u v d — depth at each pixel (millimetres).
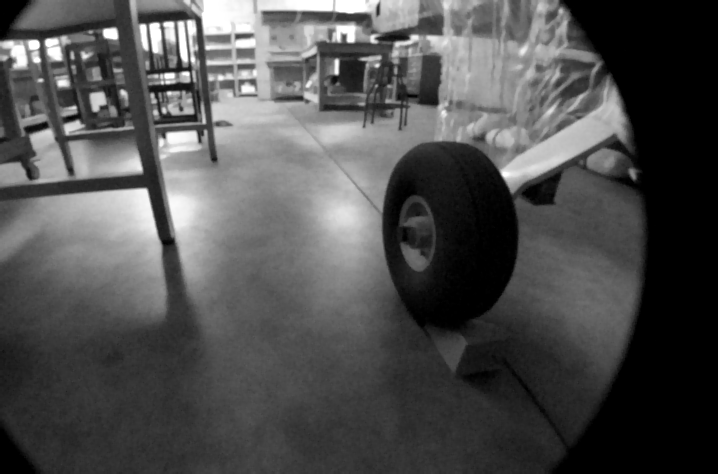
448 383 472
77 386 468
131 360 524
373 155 1878
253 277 749
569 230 939
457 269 434
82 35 2799
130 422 419
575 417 385
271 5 7955
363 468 364
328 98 4293
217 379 492
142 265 805
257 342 564
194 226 1015
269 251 860
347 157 1841
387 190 661
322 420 427
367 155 1880
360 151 1984
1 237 970
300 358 530
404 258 630
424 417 423
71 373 491
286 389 475
